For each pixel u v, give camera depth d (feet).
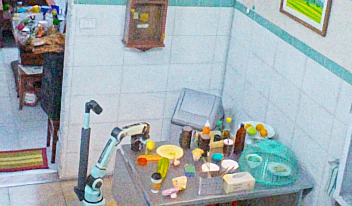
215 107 14.996
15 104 19.237
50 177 15.335
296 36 12.993
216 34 15.954
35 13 23.334
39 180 15.132
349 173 9.020
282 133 13.463
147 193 10.957
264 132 13.310
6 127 17.649
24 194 14.474
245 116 15.197
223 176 11.210
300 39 12.840
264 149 12.177
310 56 12.448
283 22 13.521
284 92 13.411
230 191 11.352
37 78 18.841
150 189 11.102
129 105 15.468
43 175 15.382
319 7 12.097
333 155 11.634
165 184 11.341
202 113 14.962
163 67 15.565
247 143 13.453
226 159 12.629
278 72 13.675
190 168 11.854
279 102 13.611
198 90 16.231
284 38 13.449
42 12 25.185
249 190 11.542
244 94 15.270
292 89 13.094
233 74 15.896
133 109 15.552
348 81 11.228
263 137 13.339
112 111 15.310
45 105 16.109
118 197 12.292
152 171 11.740
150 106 15.742
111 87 15.100
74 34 14.277
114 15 14.567
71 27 14.188
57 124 15.739
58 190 14.836
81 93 14.800
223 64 16.328
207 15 15.667
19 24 20.842
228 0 15.804
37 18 22.802
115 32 14.709
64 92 14.778
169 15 15.198
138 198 11.045
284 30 13.474
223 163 12.181
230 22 16.030
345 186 9.415
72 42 14.315
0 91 20.047
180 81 15.907
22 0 25.935
